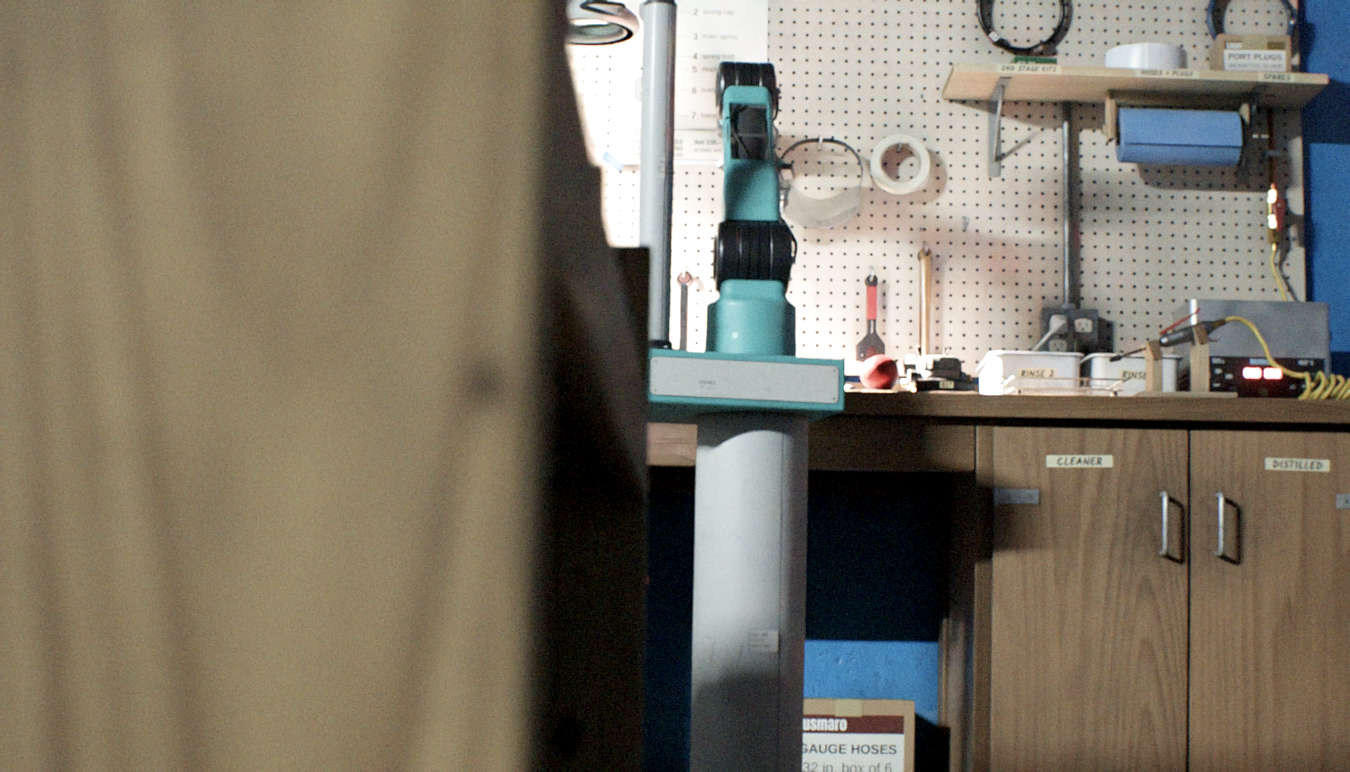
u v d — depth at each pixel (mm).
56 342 591
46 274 593
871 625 4299
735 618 3377
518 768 576
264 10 601
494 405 587
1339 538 3708
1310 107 4410
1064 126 4359
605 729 1716
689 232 4369
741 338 3460
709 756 3371
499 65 598
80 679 580
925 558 4313
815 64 4406
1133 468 3728
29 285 593
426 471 585
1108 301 4342
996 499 3718
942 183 4374
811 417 3479
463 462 585
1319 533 3710
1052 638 3696
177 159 596
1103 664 3689
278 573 582
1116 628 3696
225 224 594
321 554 583
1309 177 4393
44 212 595
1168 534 3713
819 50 4410
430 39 599
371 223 593
